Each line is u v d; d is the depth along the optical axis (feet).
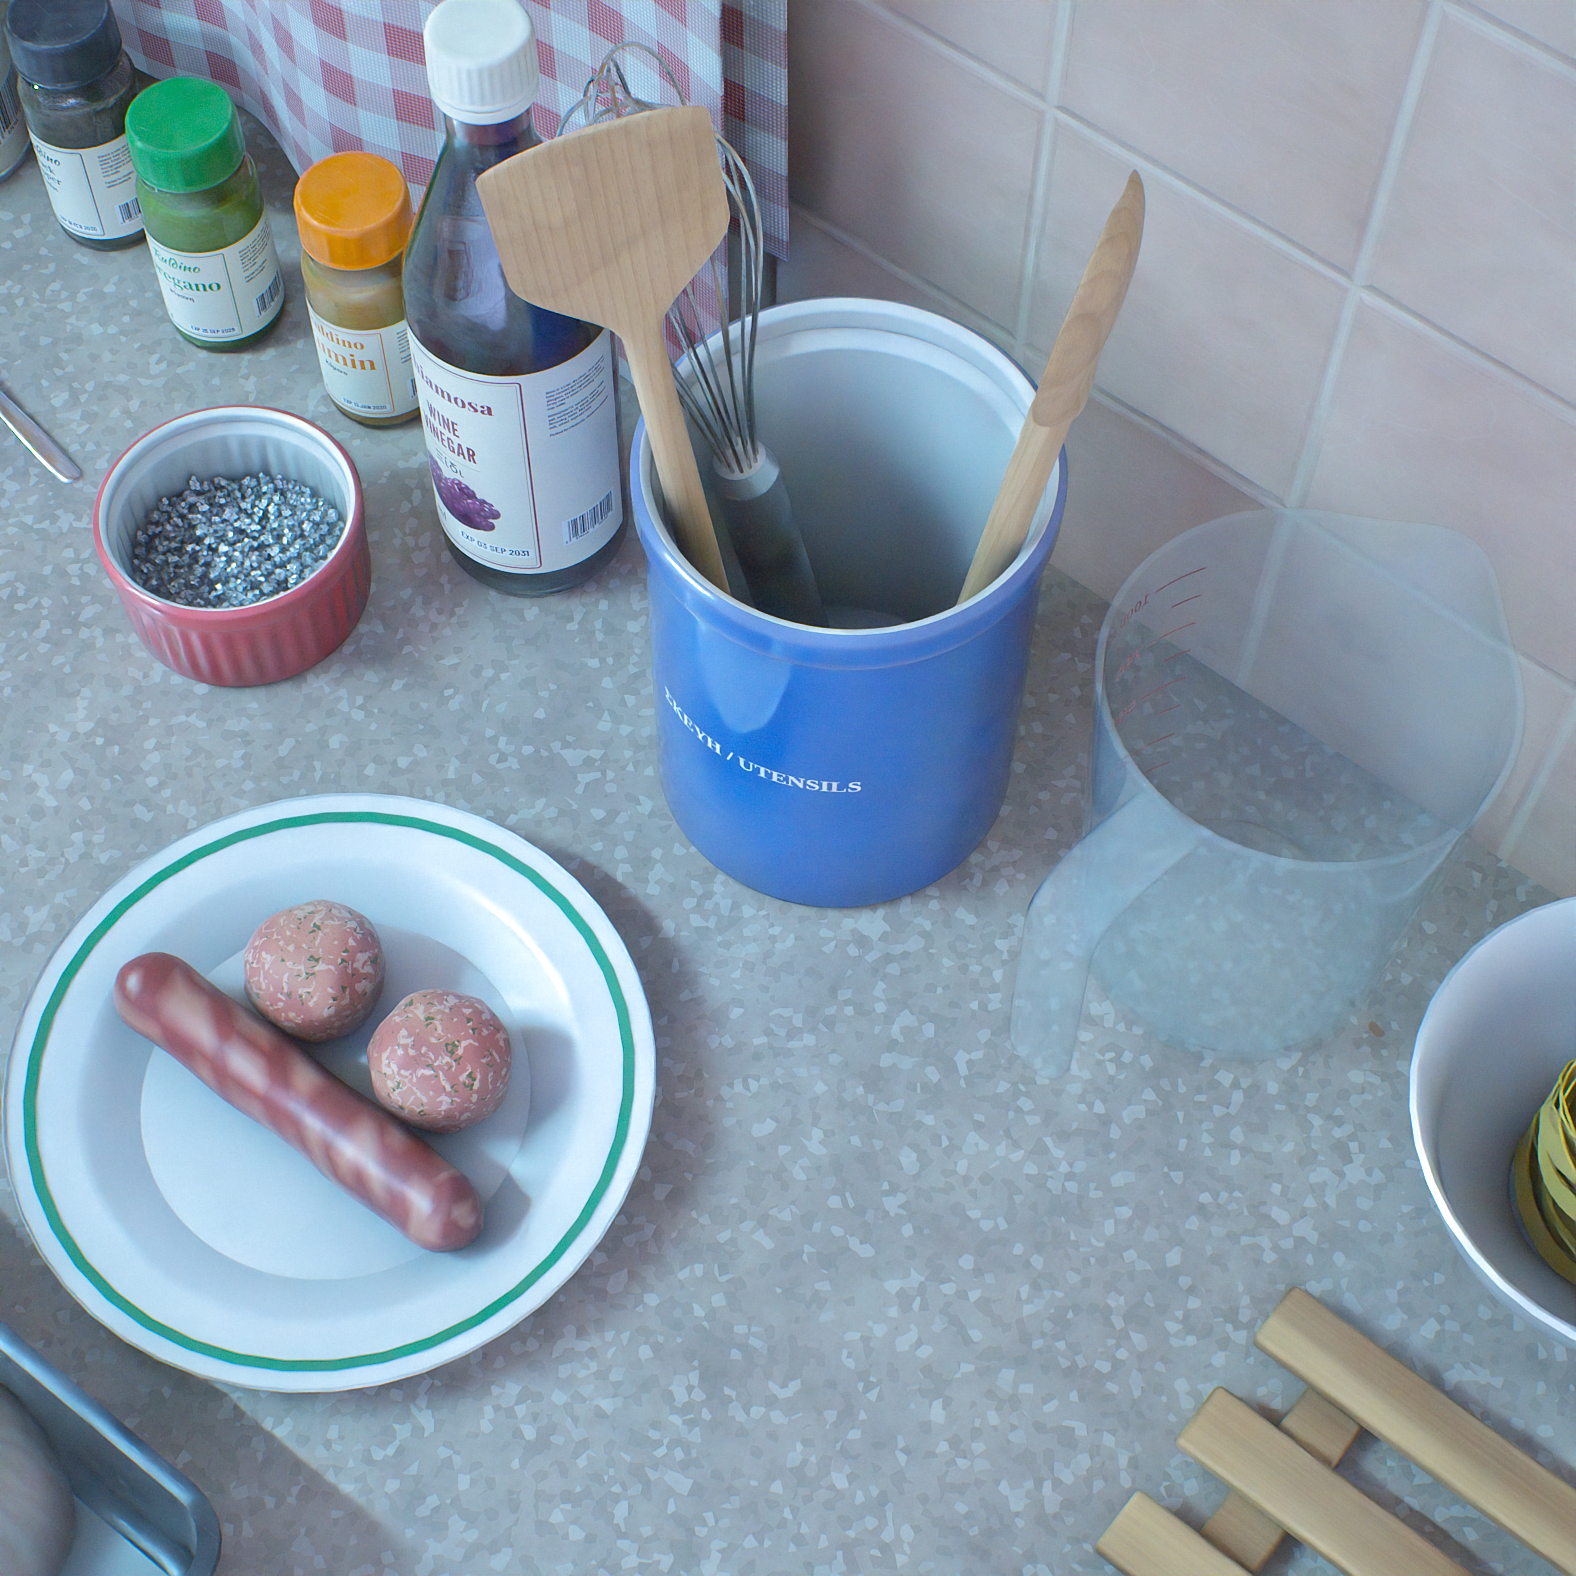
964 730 2.570
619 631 2.991
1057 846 2.855
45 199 3.319
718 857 2.802
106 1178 2.605
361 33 2.874
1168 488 2.789
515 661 2.969
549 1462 2.507
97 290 3.242
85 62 3.014
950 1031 2.741
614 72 2.660
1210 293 2.523
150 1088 2.683
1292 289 2.441
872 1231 2.629
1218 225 2.448
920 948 2.790
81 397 3.157
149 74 3.321
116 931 2.729
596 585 3.023
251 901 2.769
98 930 2.725
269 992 2.628
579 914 2.739
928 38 2.537
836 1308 2.588
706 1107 2.695
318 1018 2.630
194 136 2.916
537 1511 2.483
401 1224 2.535
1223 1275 2.608
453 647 2.978
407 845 2.786
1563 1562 2.417
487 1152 2.652
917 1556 2.464
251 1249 2.597
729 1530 2.475
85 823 2.858
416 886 2.777
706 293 2.805
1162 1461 2.512
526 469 2.791
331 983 2.622
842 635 2.354
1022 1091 2.708
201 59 3.250
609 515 2.943
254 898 2.770
